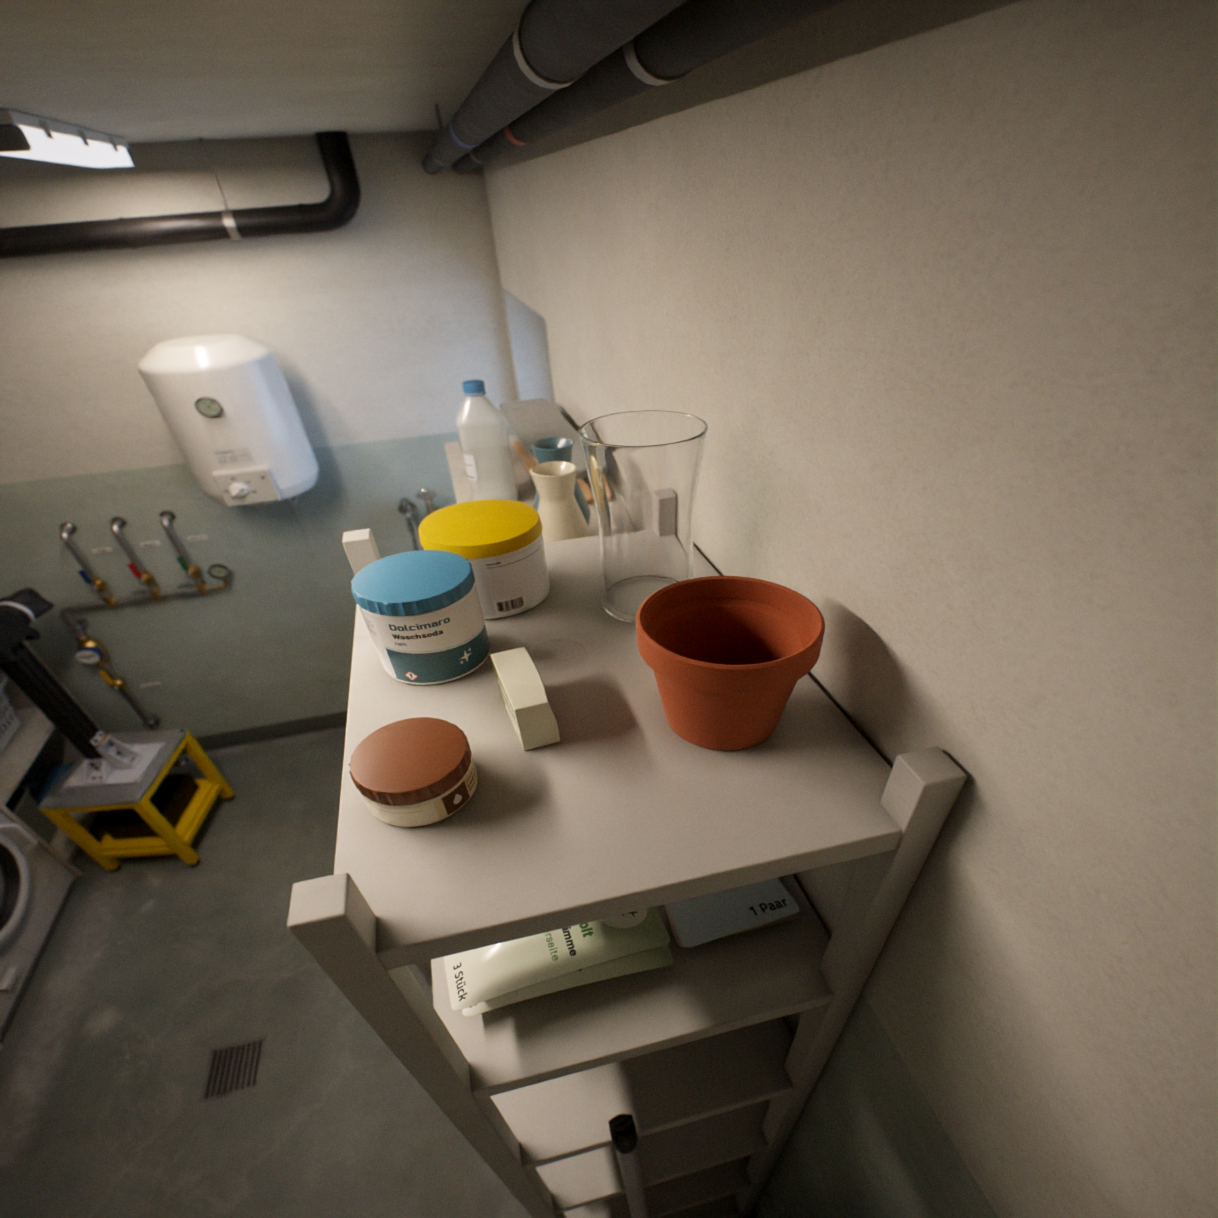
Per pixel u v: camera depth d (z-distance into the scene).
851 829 0.449
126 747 2.289
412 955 0.402
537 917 0.408
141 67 0.838
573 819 0.468
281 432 1.909
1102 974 0.352
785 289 0.497
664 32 0.406
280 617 2.628
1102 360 0.276
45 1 0.571
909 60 0.337
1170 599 0.271
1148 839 0.307
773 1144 1.039
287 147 1.730
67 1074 1.872
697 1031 0.615
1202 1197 0.323
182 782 2.503
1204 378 0.241
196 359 1.714
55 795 2.205
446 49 0.841
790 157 0.453
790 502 0.565
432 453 2.342
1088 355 0.281
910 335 0.381
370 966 0.395
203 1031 1.952
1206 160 0.225
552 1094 0.843
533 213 1.322
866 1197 0.775
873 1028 0.648
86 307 1.849
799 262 0.471
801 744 0.519
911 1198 0.653
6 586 2.299
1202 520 0.253
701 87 0.550
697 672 0.439
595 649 0.641
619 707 0.567
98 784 2.226
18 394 1.945
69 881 2.376
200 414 1.778
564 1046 0.609
